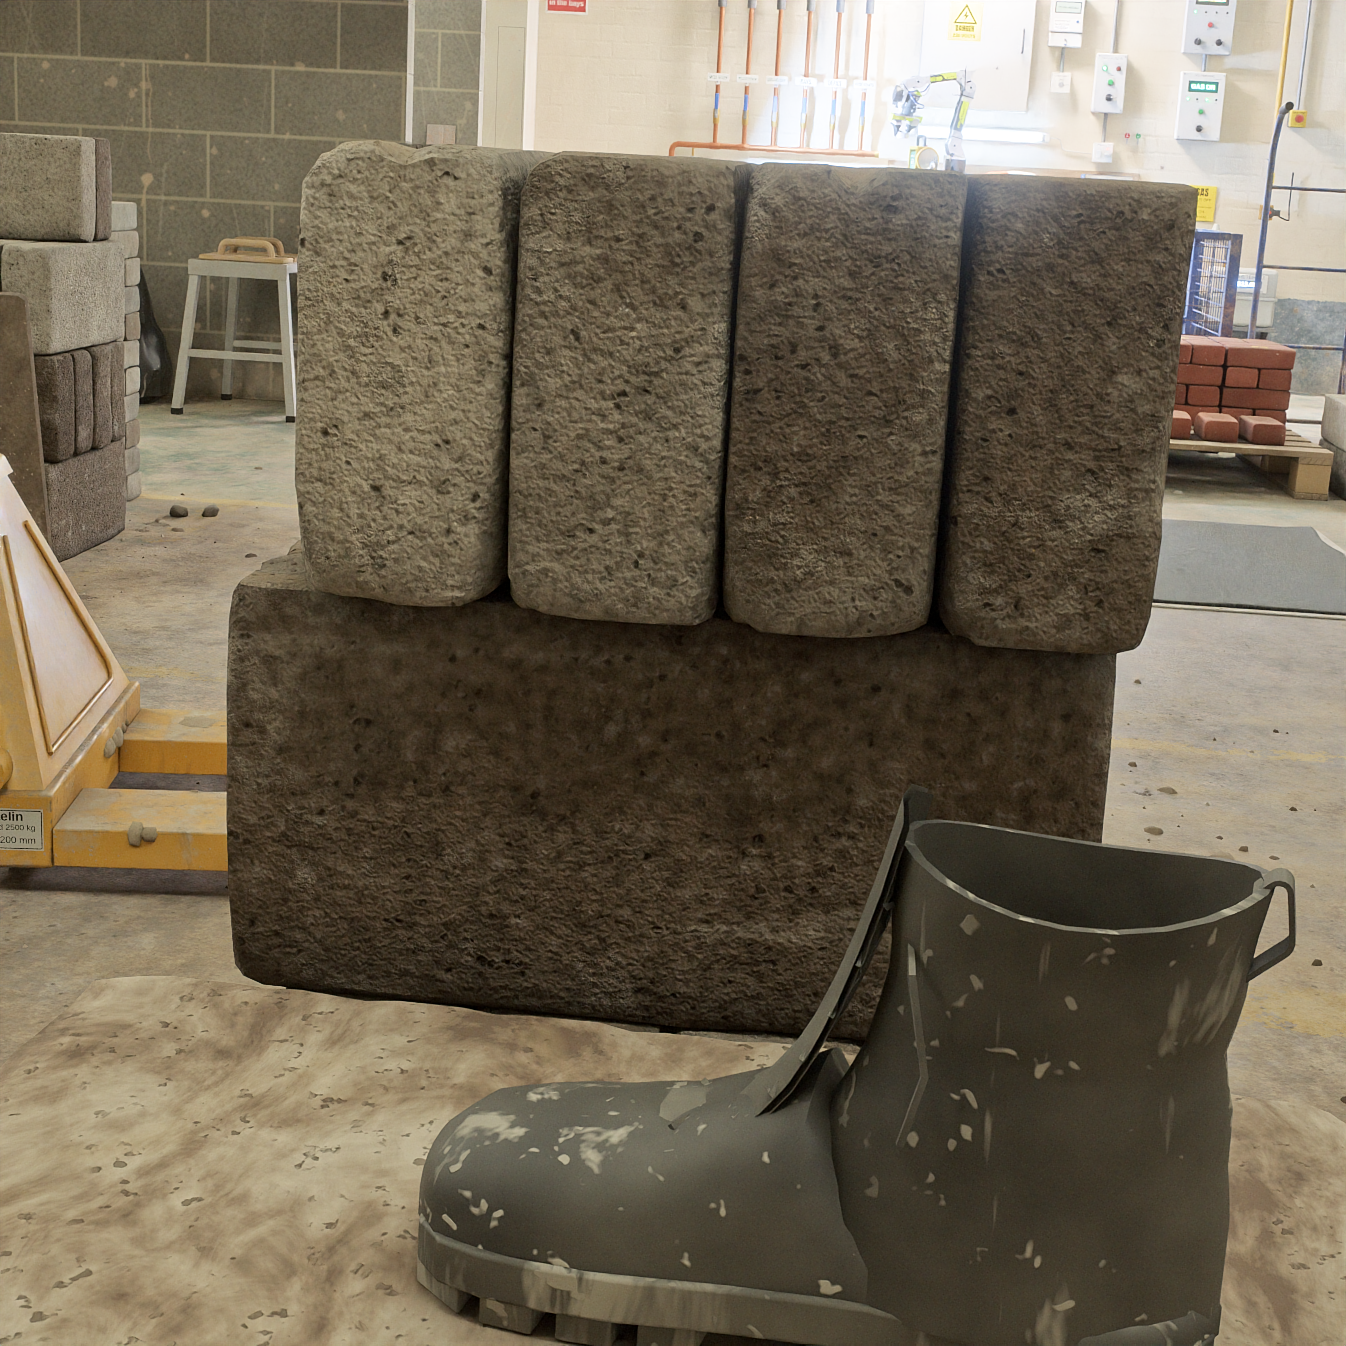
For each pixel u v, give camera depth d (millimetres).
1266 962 676
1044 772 998
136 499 5073
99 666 2736
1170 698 3618
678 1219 719
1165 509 5812
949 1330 699
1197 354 6588
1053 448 933
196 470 5577
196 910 2367
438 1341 729
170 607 3909
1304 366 9664
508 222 942
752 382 934
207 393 7236
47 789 2370
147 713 2858
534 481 955
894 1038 703
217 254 6667
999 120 9526
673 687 1006
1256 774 3166
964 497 943
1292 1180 883
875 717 1000
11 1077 917
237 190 7061
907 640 989
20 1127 870
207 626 3771
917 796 717
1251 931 666
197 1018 987
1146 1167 676
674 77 9608
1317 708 3603
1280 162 9461
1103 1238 681
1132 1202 679
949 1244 694
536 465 953
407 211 932
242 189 7059
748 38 9463
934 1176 693
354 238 937
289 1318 737
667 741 1012
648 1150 733
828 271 919
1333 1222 847
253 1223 800
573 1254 725
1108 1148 673
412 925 1048
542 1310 729
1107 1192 678
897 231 913
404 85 6931
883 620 955
